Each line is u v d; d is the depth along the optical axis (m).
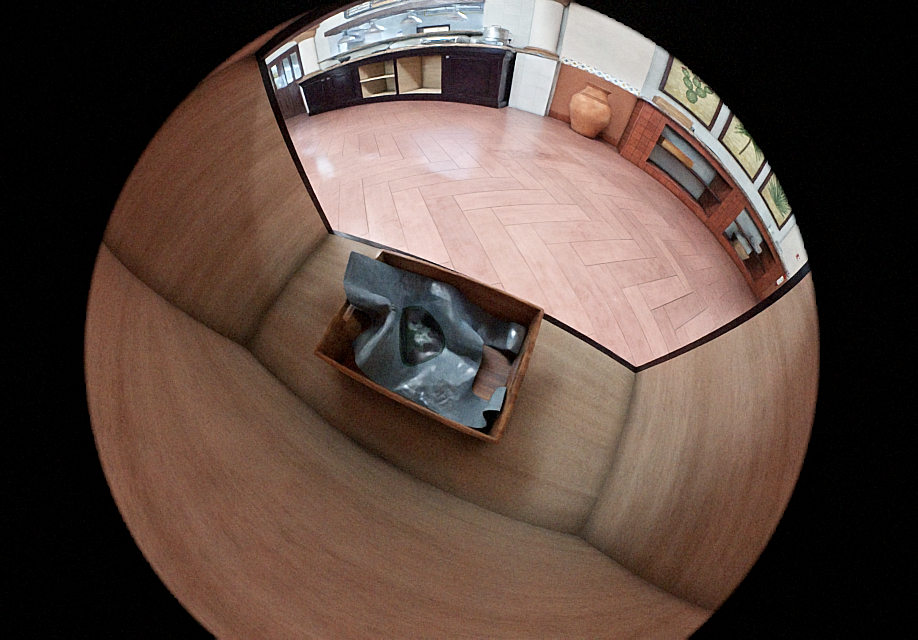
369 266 0.410
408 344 0.475
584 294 0.685
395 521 0.196
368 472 0.298
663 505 0.203
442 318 0.449
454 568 0.147
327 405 0.441
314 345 0.482
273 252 0.440
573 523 0.367
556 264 0.719
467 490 0.398
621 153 1.317
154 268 0.123
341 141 1.133
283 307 0.514
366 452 0.389
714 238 1.125
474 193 0.835
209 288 0.294
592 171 1.040
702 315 0.709
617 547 0.236
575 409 0.450
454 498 0.376
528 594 0.122
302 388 0.450
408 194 0.827
